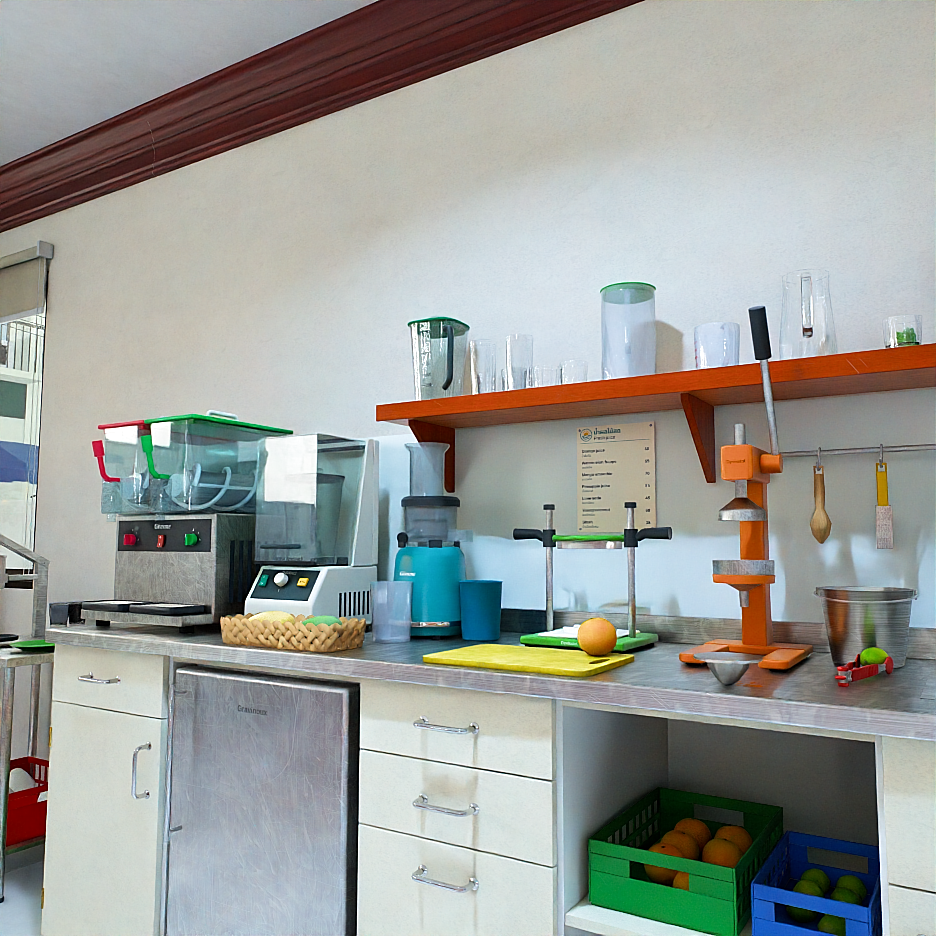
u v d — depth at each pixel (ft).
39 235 11.103
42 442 10.680
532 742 4.589
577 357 6.713
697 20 6.394
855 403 5.574
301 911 5.373
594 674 4.577
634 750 5.473
